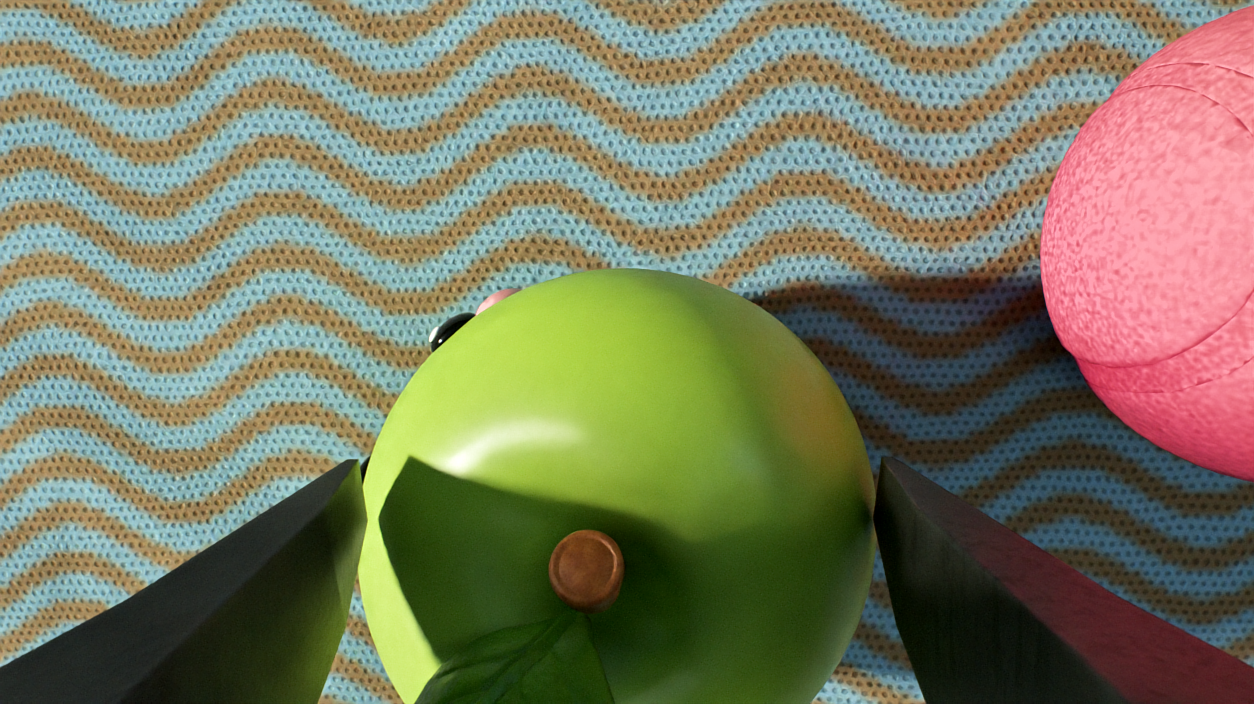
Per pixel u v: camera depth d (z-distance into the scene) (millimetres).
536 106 173
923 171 169
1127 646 81
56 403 188
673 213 174
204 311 183
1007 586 91
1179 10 162
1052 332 171
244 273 181
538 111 173
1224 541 173
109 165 181
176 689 82
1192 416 122
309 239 180
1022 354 172
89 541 191
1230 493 172
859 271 172
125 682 77
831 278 173
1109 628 84
